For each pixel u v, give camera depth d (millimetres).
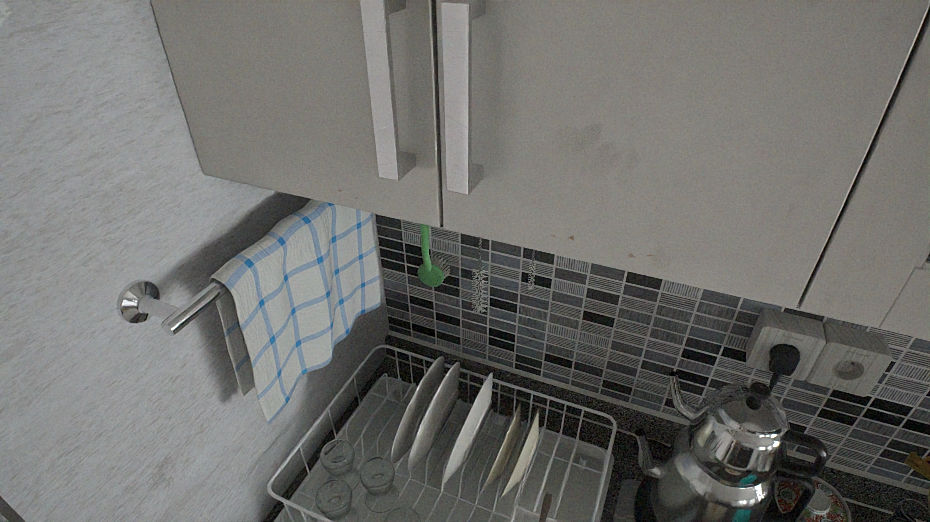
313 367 742
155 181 531
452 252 941
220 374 685
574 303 894
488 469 925
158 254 555
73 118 440
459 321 1033
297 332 698
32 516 480
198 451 677
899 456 801
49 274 451
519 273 906
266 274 600
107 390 532
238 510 784
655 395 936
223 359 684
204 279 623
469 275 955
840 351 700
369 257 809
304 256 660
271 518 855
